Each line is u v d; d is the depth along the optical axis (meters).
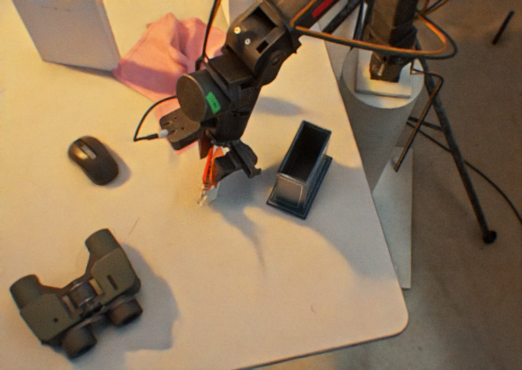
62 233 0.935
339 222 0.960
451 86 1.960
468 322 1.649
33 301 0.845
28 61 1.061
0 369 0.851
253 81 0.775
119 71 1.049
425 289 1.682
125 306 0.849
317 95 1.055
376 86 1.125
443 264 1.714
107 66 1.048
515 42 2.042
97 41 0.985
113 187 0.970
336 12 2.065
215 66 0.762
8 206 0.950
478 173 1.835
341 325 0.894
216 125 0.845
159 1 1.126
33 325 0.829
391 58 1.024
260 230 0.950
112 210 0.954
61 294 0.856
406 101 1.128
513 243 1.747
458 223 1.766
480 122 1.909
